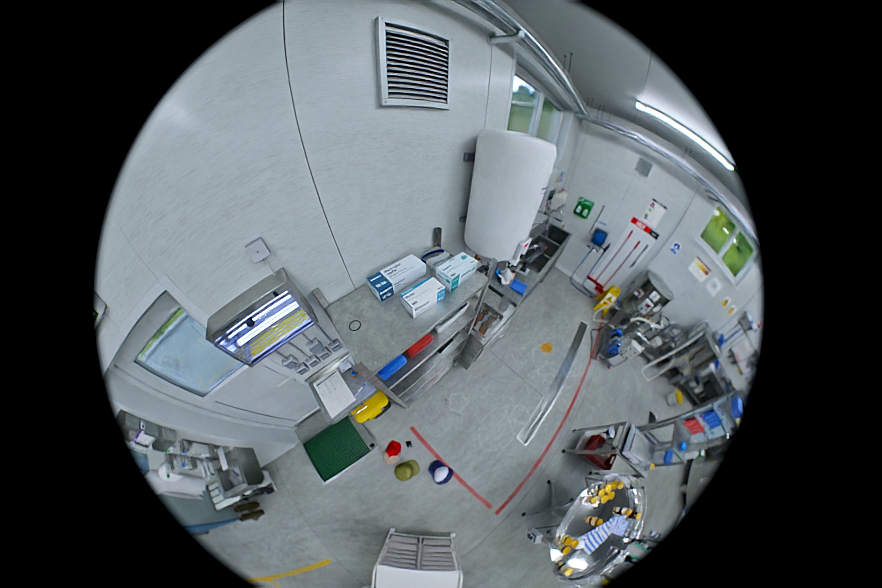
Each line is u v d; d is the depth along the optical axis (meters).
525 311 2.756
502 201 0.802
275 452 1.265
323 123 0.376
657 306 1.598
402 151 0.626
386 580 0.369
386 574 0.412
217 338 0.404
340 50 0.215
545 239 2.666
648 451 0.654
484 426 1.734
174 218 0.199
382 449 1.574
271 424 1.238
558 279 3.272
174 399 0.392
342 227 0.678
